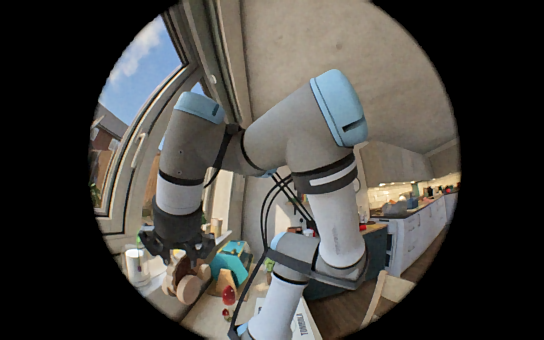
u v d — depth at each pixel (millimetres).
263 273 499
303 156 74
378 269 675
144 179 249
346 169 67
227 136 114
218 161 116
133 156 206
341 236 82
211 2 153
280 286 120
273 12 382
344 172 67
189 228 102
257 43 622
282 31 524
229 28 351
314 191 77
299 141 72
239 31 474
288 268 136
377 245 794
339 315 373
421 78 424
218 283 288
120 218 133
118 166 156
